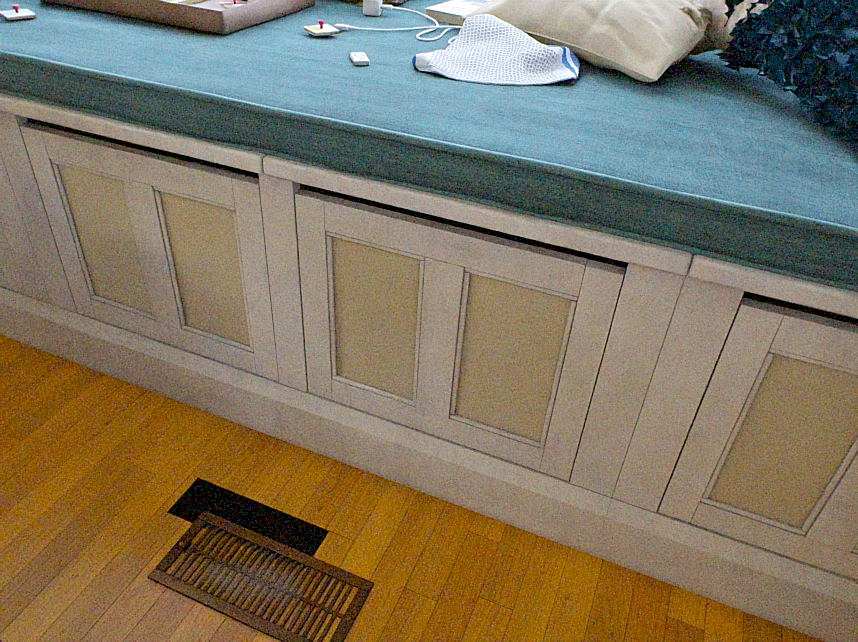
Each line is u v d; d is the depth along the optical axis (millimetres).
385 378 1153
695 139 900
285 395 1260
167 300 1262
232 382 1295
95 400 1391
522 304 960
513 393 1057
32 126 1167
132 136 1031
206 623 1020
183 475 1245
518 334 991
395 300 1050
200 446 1304
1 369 1452
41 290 1410
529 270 917
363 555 1128
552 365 997
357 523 1179
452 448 1162
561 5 1136
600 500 1088
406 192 892
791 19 963
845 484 900
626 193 789
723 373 884
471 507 1209
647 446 997
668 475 1011
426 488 1230
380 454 1230
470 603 1068
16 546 1109
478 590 1087
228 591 1064
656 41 1040
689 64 1191
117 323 1367
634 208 793
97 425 1335
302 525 1524
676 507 1040
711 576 1066
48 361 1481
